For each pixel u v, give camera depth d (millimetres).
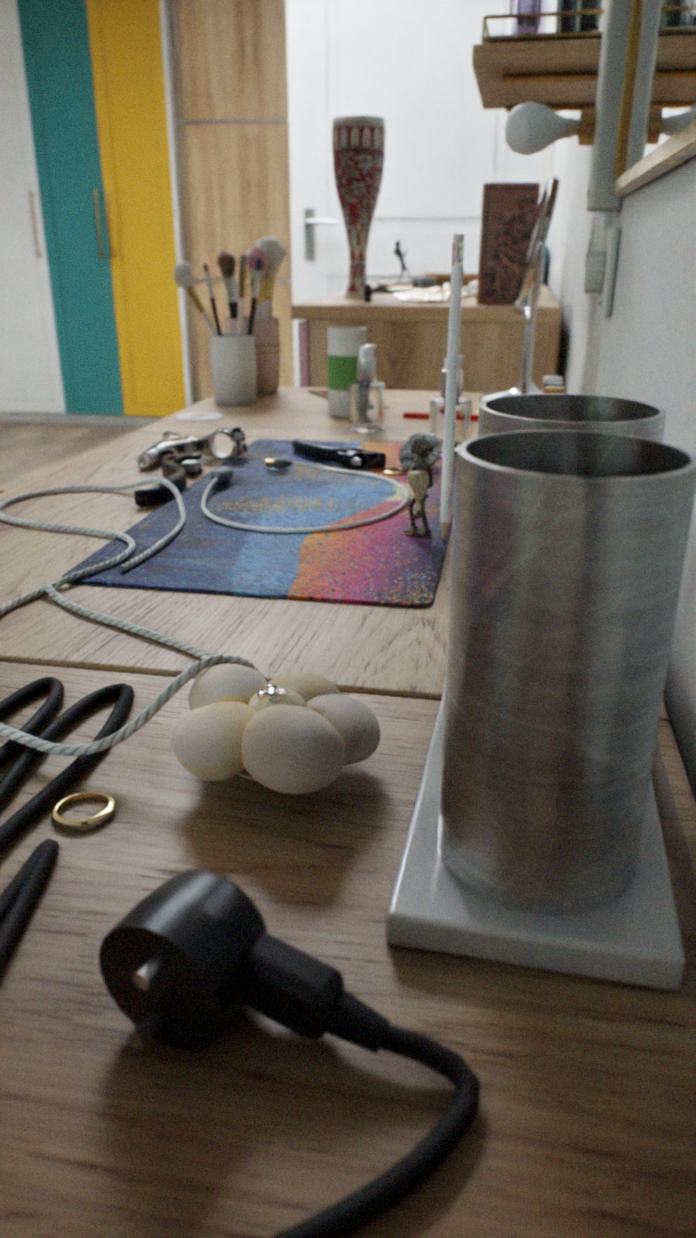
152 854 285
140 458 778
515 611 213
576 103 1049
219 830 297
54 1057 213
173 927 204
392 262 3366
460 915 242
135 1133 194
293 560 551
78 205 4657
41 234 4743
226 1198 181
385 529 613
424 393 1224
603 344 885
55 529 614
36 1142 192
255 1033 220
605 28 766
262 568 537
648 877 257
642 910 244
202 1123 197
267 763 288
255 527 607
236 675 326
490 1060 212
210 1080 207
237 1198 181
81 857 283
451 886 253
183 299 4747
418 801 292
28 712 372
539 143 806
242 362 1102
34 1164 188
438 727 338
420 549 572
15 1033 219
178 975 204
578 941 233
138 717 322
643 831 277
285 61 4280
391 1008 227
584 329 1145
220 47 4309
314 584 511
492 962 242
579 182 1486
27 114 4525
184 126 4473
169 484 671
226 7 4239
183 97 4424
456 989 233
